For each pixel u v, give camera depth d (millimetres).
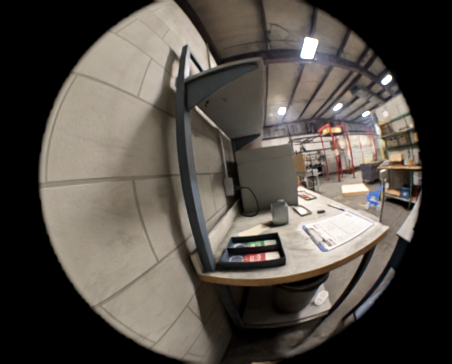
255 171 844
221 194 708
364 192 1937
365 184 2603
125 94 150
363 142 4903
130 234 155
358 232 226
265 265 277
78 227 53
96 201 102
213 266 304
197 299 252
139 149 212
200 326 172
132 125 188
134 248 152
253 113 604
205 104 454
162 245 226
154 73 225
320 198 763
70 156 52
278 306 415
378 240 126
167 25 159
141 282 125
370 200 1270
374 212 1028
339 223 350
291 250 326
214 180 636
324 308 228
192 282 273
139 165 211
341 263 177
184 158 293
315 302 333
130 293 84
